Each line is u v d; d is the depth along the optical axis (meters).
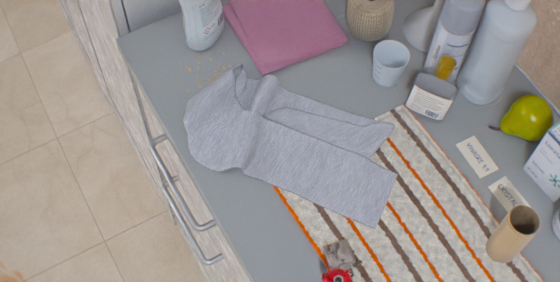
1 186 1.901
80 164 1.947
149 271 1.783
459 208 0.901
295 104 0.983
